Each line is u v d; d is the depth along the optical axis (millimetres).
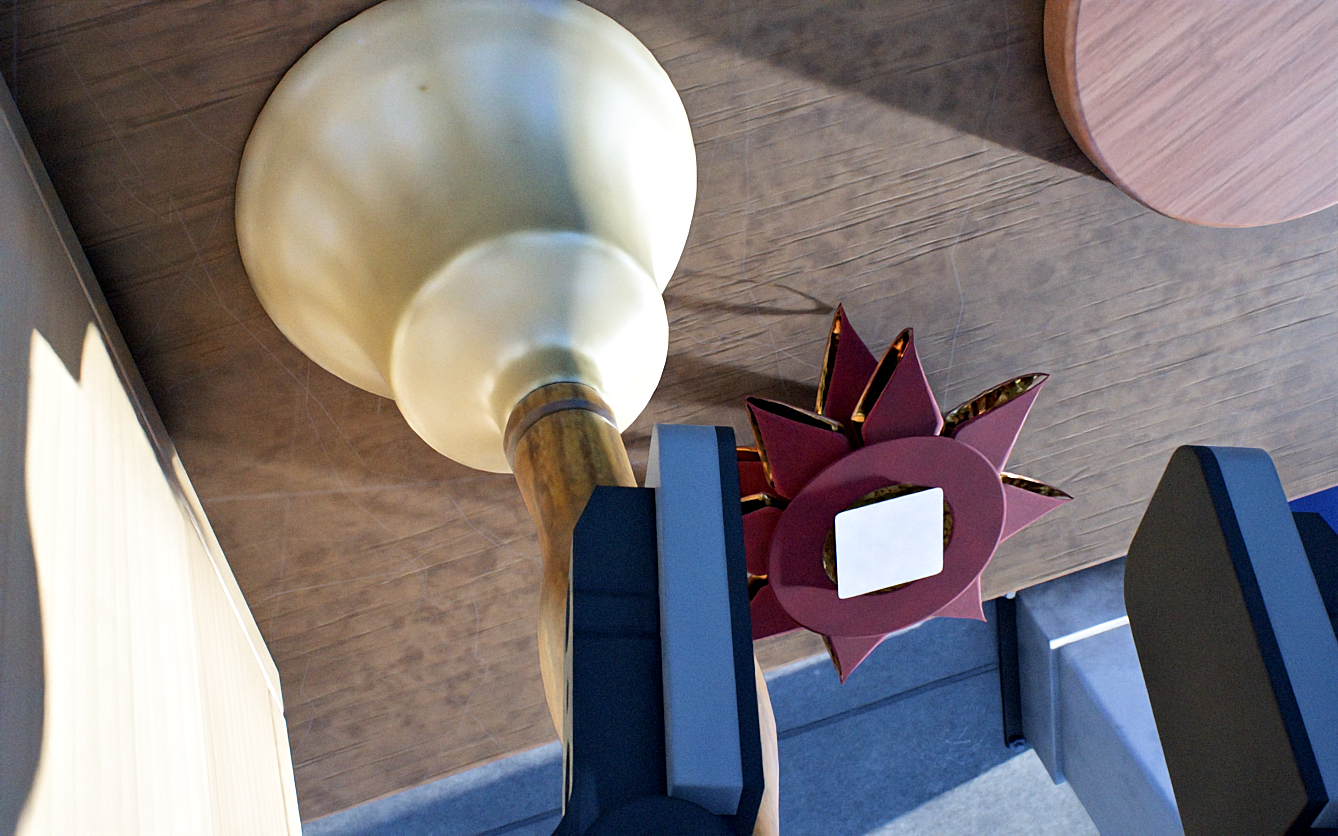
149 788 223
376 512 346
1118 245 359
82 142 289
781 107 320
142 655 243
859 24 315
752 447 351
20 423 218
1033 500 355
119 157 292
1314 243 372
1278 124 338
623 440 353
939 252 348
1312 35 328
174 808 233
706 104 316
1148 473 397
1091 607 1416
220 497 335
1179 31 320
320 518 344
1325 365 393
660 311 273
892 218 340
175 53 285
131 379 303
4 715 175
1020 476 357
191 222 302
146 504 280
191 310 311
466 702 381
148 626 253
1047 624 1410
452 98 282
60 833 180
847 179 332
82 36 279
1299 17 325
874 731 1504
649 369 276
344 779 384
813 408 361
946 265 350
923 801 1574
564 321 262
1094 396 380
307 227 291
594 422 247
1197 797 150
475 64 285
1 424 209
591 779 130
